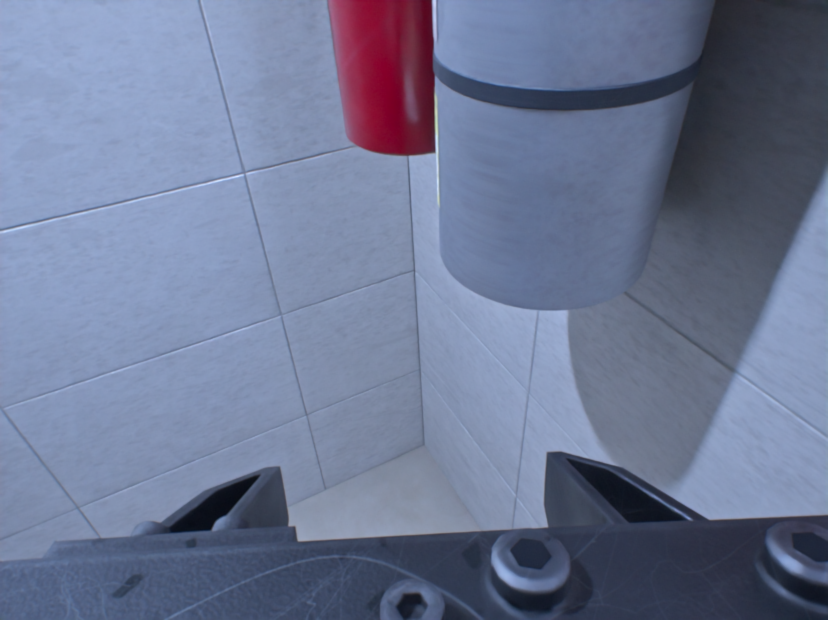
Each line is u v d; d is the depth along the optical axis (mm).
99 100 731
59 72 696
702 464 588
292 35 794
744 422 521
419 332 1242
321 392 1214
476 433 1135
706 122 456
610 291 441
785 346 459
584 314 683
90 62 705
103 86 725
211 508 103
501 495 1125
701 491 604
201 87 777
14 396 899
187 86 768
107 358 936
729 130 441
